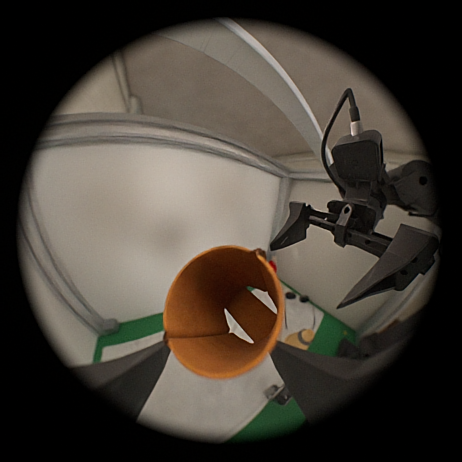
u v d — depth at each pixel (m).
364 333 0.158
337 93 0.343
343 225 0.080
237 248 0.070
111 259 0.180
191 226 0.281
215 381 0.141
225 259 0.087
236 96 0.681
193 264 0.078
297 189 0.411
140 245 0.217
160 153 0.179
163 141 0.163
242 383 0.139
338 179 0.114
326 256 0.337
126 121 0.100
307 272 0.408
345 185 0.107
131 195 0.175
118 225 0.175
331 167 0.115
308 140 0.164
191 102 0.751
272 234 0.520
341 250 0.288
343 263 0.281
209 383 0.135
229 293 0.131
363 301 0.205
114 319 0.199
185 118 1.024
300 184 0.395
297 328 0.276
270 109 0.799
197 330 0.063
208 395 0.109
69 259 0.113
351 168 0.069
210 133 0.187
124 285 0.211
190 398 0.097
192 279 0.081
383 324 0.117
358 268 0.235
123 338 0.178
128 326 0.218
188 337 0.053
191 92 0.614
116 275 0.194
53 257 0.082
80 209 0.116
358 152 0.052
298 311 0.344
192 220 0.277
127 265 0.207
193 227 0.286
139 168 0.167
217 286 0.108
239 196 0.339
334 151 0.072
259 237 0.478
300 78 0.358
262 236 0.490
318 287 0.362
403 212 0.114
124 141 0.129
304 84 0.396
